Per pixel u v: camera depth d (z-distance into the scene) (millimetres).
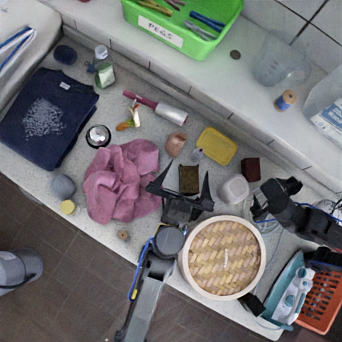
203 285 893
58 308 1716
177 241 677
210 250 915
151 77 1047
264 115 554
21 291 1706
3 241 1750
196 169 1016
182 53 559
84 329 1709
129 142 1045
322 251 928
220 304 983
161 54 553
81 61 1087
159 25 510
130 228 998
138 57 1009
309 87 578
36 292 1718
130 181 970
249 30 587
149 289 717
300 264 1028
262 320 986
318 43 546
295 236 1055
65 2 555
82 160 1021
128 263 1818
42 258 1762
